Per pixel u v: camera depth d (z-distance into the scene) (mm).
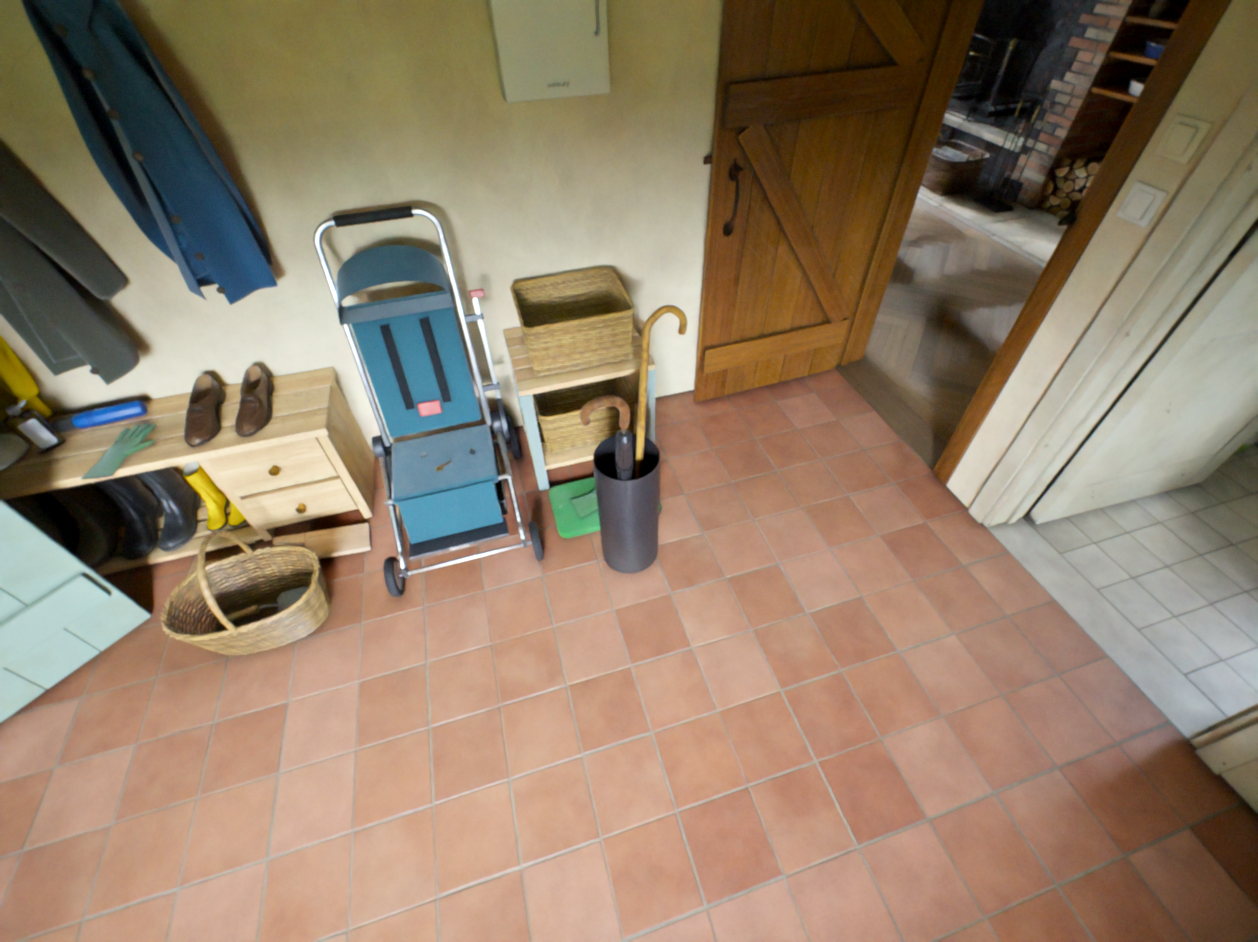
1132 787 1422
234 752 1531
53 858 1369
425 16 1423
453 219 1781
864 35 1674
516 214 1826
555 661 1692
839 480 2183
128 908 1297
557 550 1980
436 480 1789
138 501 1991
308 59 1415
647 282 2143
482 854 1355
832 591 1839
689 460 2278
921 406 2481
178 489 2018
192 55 1349
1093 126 3614
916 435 2351
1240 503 2056
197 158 1389
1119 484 1944
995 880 1296
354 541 1994
